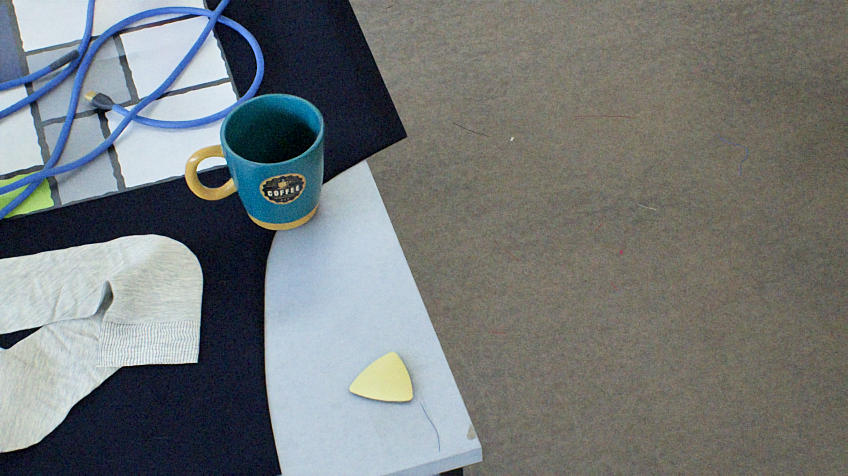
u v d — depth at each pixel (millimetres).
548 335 2506
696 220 2636
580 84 2840
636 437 2384
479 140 2768
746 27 2909
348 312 1542
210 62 1759
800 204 2646
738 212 2642
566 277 2575
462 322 2530
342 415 1470
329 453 1445
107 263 1589
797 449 2358
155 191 1649
